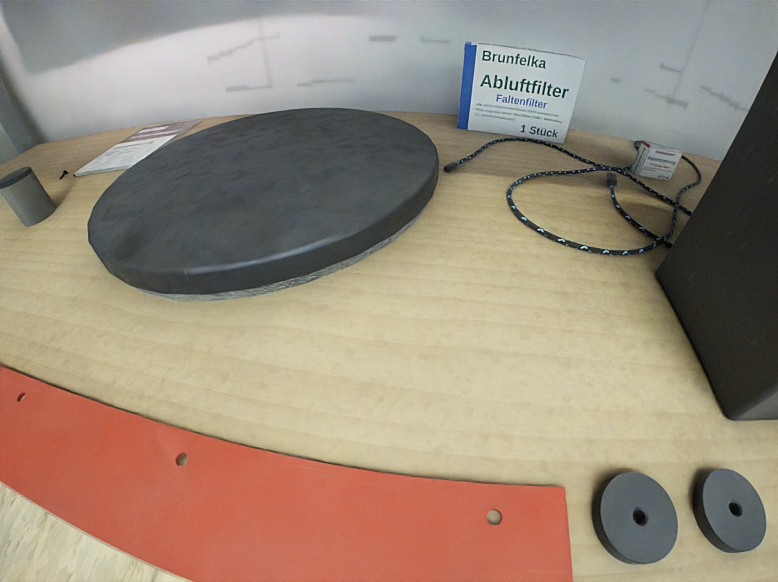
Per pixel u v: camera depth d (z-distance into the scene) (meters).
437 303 0.219
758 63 0.366
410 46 0.482
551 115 0.423
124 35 0.476
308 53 0.505
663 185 0.370
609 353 0.189
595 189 0.345
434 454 0.150
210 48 0.502
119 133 0.572
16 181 0.278
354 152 0.317
